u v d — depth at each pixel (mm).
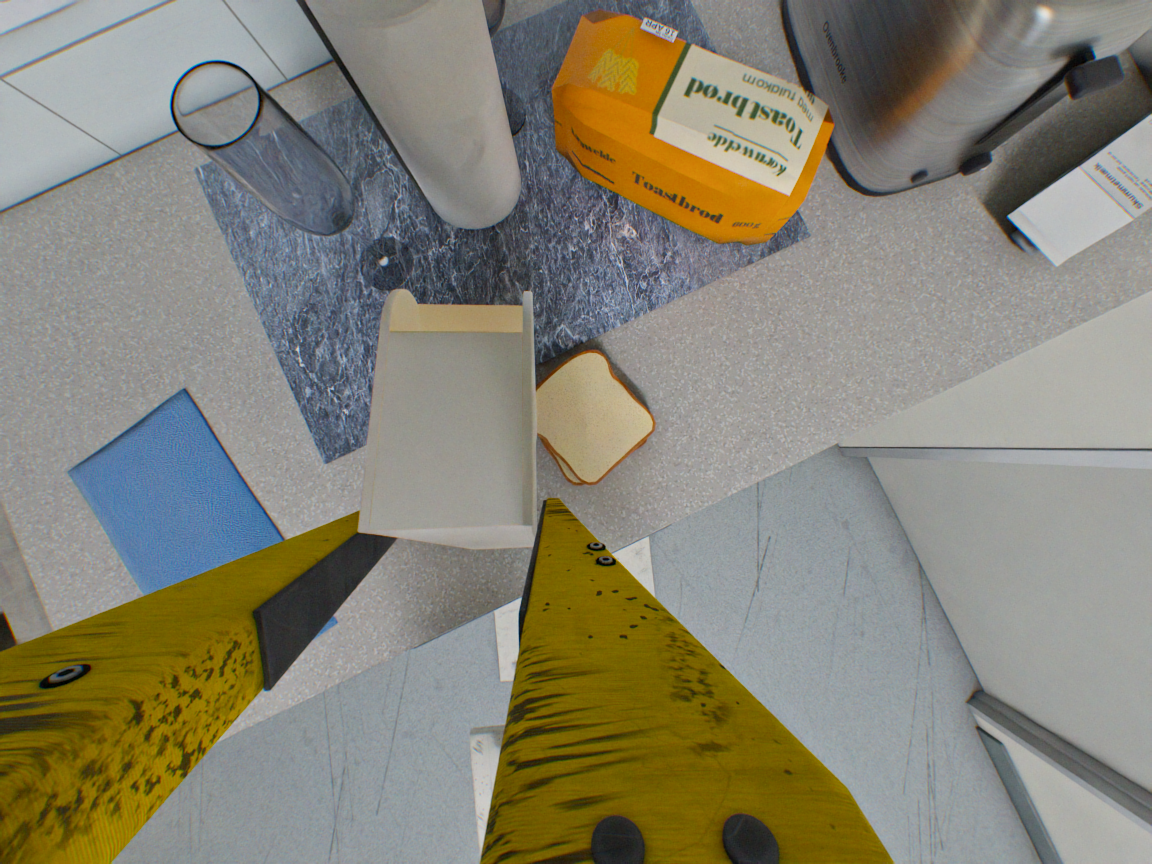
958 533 1125
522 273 455
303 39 438
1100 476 747
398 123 308
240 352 454
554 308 453
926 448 1014
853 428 451
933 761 1315
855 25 382
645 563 1329
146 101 427
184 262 458
